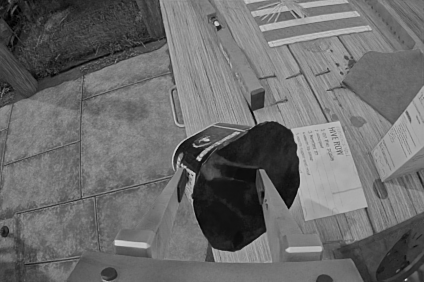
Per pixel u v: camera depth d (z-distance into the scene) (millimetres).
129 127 1463
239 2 610
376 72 456
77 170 1390
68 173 1390
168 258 1135
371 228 355
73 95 1642
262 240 373
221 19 587
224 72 515
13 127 1613
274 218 141
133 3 1970
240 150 198
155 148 1384
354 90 449
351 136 423
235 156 197
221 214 207
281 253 114
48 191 1357
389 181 380
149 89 1562
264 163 214
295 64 503
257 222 232
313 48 517
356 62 469
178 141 1384
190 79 518
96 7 2025
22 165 1460
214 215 203
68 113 1580
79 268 93
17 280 1144
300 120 449
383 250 333
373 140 414
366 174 392
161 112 1477
